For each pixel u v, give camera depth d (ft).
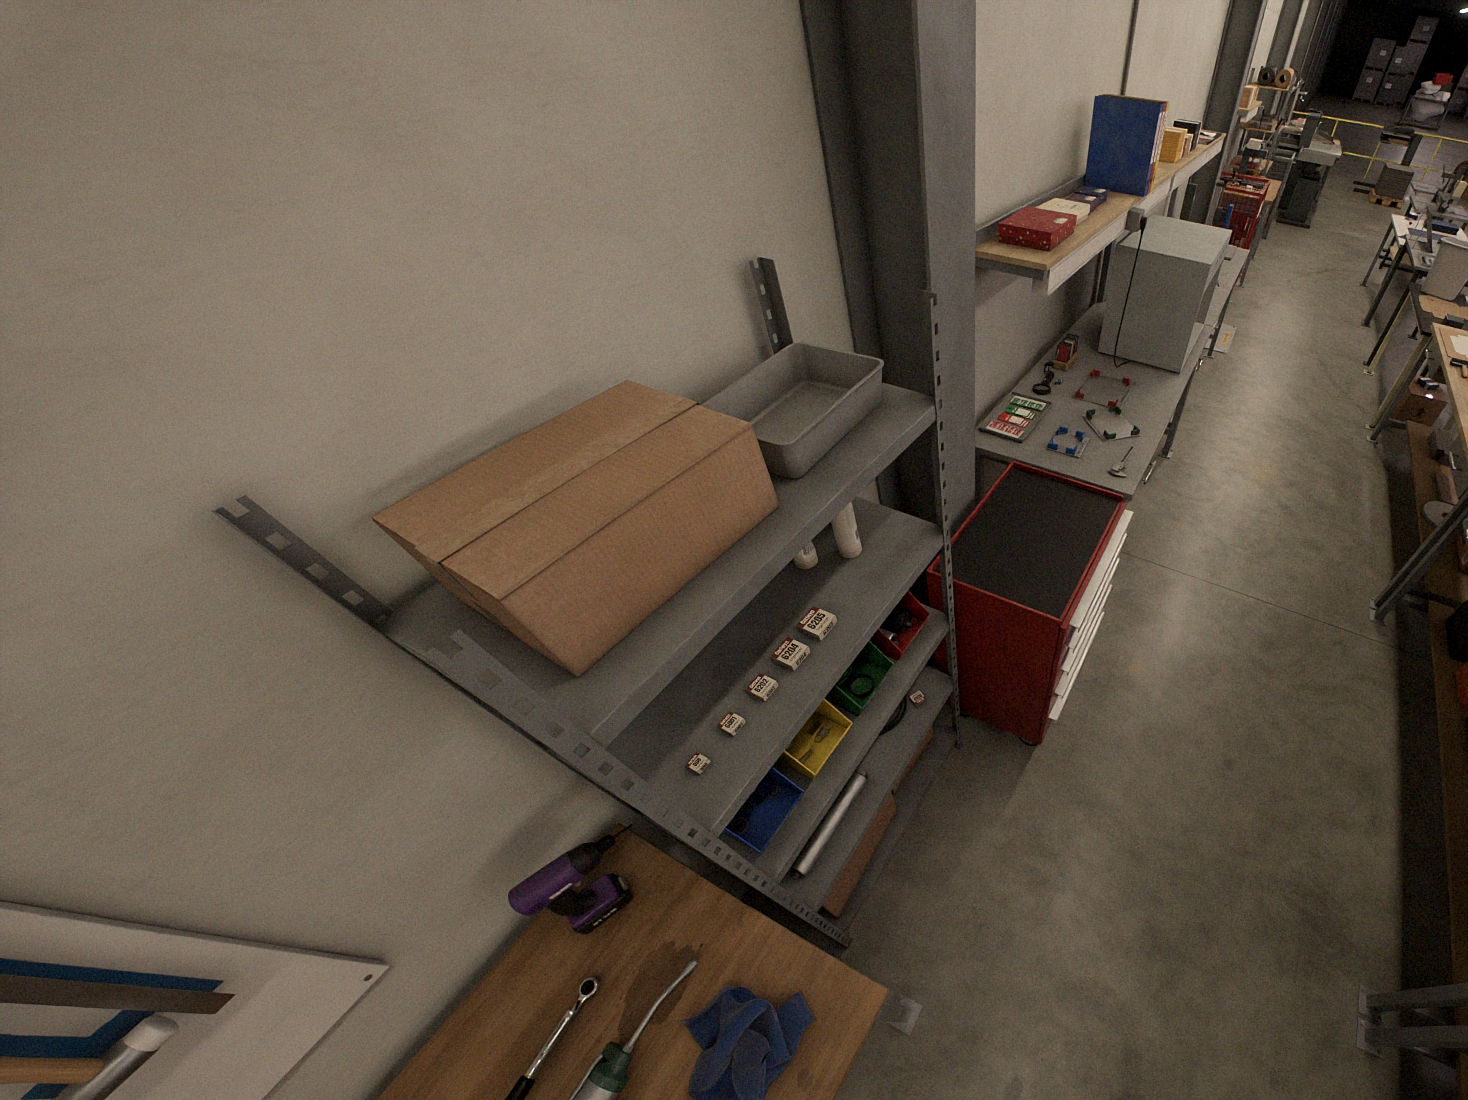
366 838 2.398
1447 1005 4.675
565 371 2.570
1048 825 6.828
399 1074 2.780
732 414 3.019
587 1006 3.073
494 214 2.085
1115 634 8.878
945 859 6.494
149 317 1.410
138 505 1.505
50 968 1.548
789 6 2.879
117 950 1.685
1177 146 8.895
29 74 1.113
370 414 1.956
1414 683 8.529
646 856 3.658
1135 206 7.236
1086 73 6.691
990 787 7.114
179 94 1.319
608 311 2.654
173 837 1.788
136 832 1.696
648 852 3.676
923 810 6.867
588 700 1.955
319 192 1.631
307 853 2.194
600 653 2.062
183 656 1.691
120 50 1.212
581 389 2.673
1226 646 8.833
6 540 1.303
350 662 2.148
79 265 1.274
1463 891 5.803
